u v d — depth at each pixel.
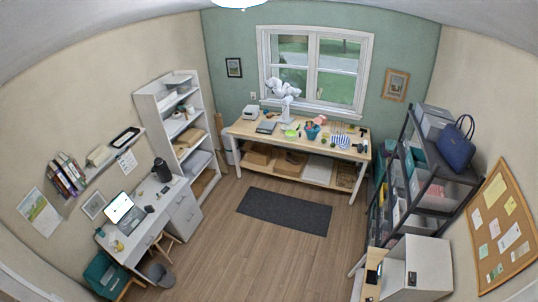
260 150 3.241
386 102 2.262
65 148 1.207
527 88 0.411
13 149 0.718
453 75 1.288
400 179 1.822
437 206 1.129
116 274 1.445
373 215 2.307
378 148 2.583
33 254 0.815
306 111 2.799
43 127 0.969
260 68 2.623
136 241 1.564
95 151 1.466
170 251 2.247
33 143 0.897
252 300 1.810
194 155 2.754
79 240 1.375
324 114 2.721
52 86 0.968
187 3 1.167
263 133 2.540
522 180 0.460
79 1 0.246
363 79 2.208
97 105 1.449
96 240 1.519
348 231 2.382
